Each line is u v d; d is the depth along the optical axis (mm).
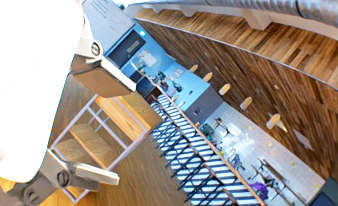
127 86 175
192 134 5953
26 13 89
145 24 10250
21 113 87
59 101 3452
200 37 5134
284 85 3368
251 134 8142
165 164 5498
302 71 2563
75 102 4004
